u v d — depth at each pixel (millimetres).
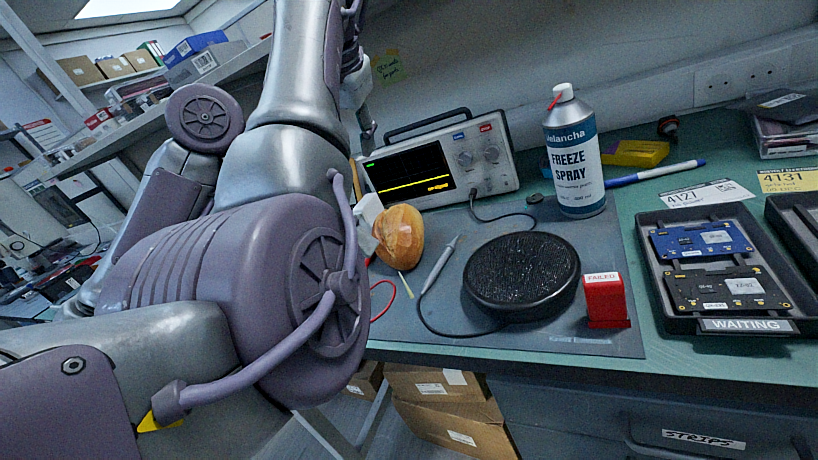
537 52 701
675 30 606
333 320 152
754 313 292
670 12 594
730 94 587
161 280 126
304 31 241
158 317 97
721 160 484
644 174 507
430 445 1051
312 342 133
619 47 648
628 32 631
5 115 3303
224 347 107
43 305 1292
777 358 263
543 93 743
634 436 395
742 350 276
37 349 75
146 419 86
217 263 120
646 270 377
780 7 546
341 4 288
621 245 419
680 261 365
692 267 353
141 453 84
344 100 400
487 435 844
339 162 209
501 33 703
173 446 90
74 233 2206
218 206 182
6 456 64
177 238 140
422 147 619
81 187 1798
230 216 139
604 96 658
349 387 1256
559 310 367
